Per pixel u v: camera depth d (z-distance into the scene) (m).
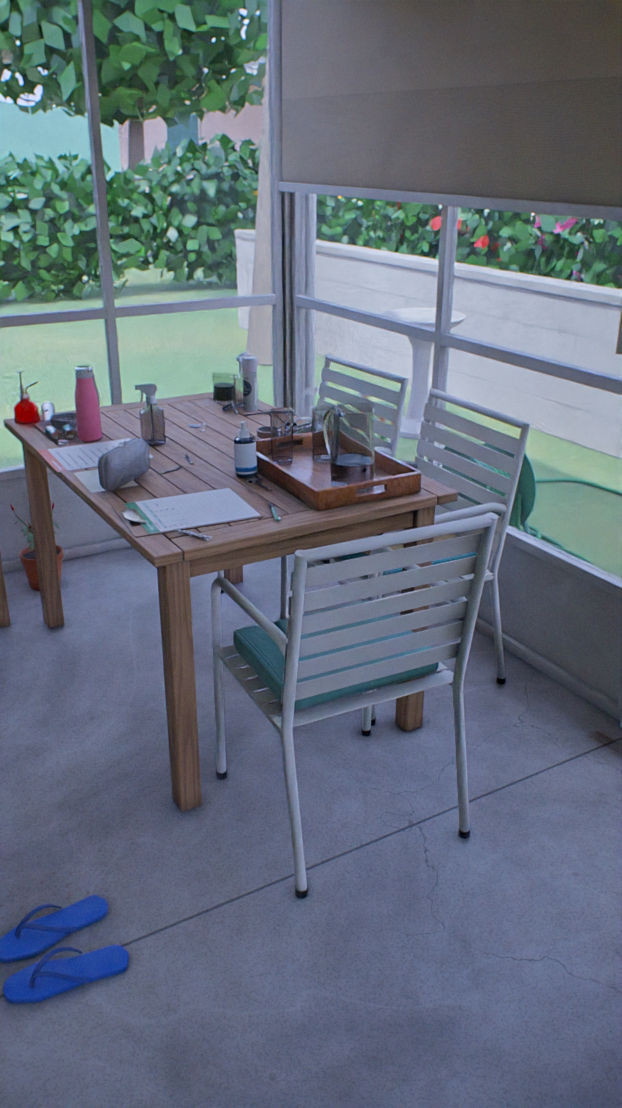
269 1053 1.781
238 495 2.421
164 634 2.240
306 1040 1.807
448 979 1.941
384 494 2.406
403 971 1.959
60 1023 1.839
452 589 2.083
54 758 2.628
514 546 3.090
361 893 2.162
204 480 2.536
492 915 2.103
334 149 3.363
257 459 2.580
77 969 1.942
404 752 2.663
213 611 2.334
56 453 2.742
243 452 2.516
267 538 2.206
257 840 2.324
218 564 2.232
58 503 3.791
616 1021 1.851
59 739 2.711
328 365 3.514
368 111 3.151
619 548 2.703
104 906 2.102
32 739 2.710
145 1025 1.836
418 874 2.219
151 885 2.181
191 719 2.328
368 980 1.938
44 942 2.006
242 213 3.767
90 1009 1.869
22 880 2.194
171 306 3.726
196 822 2.384
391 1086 1.720
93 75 3.286
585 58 2.358
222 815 2.410
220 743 2.498
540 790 2.510
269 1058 1.771
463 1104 1.689
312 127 3.456
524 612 3.115
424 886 2.184
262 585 3.661
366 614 2.000
